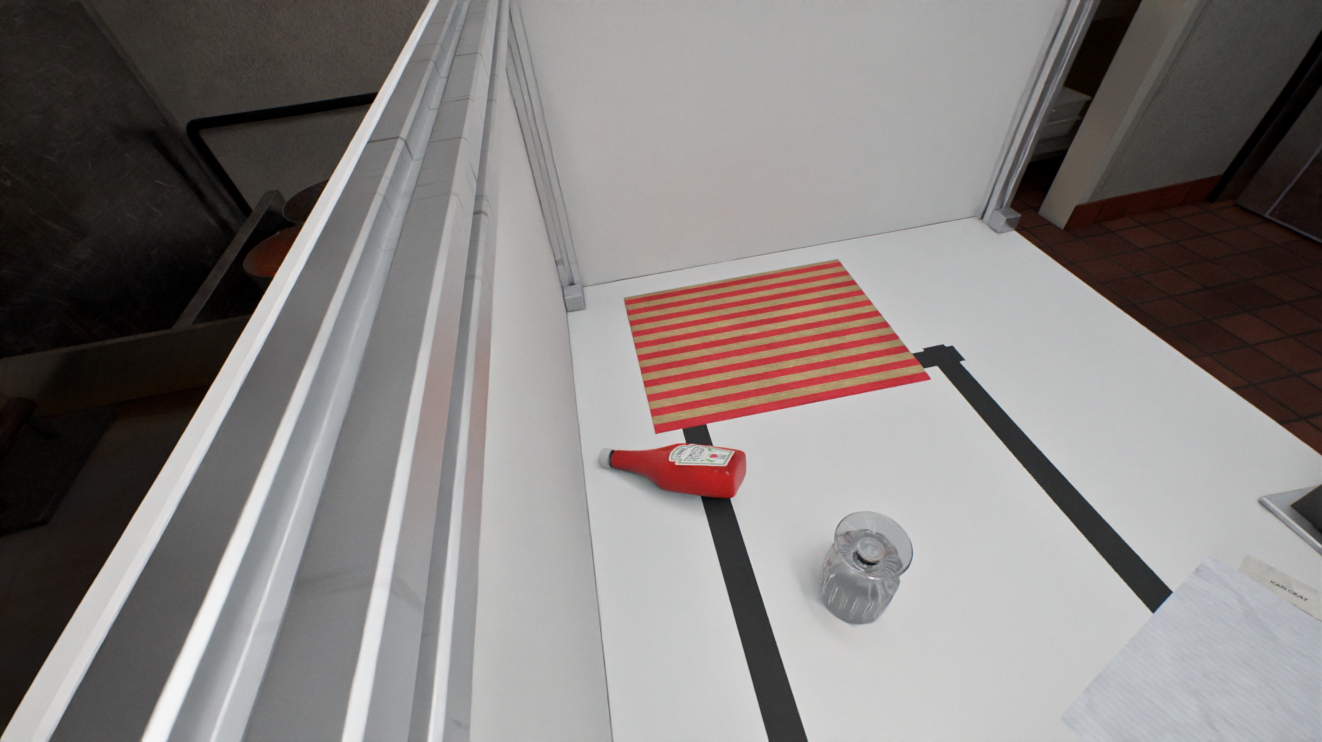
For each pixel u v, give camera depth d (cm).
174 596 8.0
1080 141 231.1
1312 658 55.1
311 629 7.4
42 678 7.3
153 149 142.9
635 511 74.4
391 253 16.2
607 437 84.0
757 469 77.2
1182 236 235.0
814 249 114.4
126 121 136.5
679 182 100.3
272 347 12.0
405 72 26.8
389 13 145.1
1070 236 243.4
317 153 165.1
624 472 79.1
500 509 29.8
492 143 26.1
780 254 114.3
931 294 100.4
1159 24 195.0
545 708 31.2
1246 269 216.2
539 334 60.3
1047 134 257.9
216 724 7.5
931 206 113.5
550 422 55.7
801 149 99.7
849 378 87.2
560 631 39.8
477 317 16.4
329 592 7.7
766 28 84.7
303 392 11.0
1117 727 52.6
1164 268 221.6
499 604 26.3
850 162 103.3
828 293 103.0
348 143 164.8
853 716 55.1
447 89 24.2
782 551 68.2
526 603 31.5
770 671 58.7
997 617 60.4
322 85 153.4
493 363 35.0
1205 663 55.6
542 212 95.5
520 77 81.0
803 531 69.9
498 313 39.7
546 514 43.4
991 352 88.7
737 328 98.4
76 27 128.6
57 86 120.2
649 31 82.3
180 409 80.6
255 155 162.4
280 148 162.3
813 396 85.3
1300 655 55.4
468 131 20.6
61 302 109.8
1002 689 55.6
